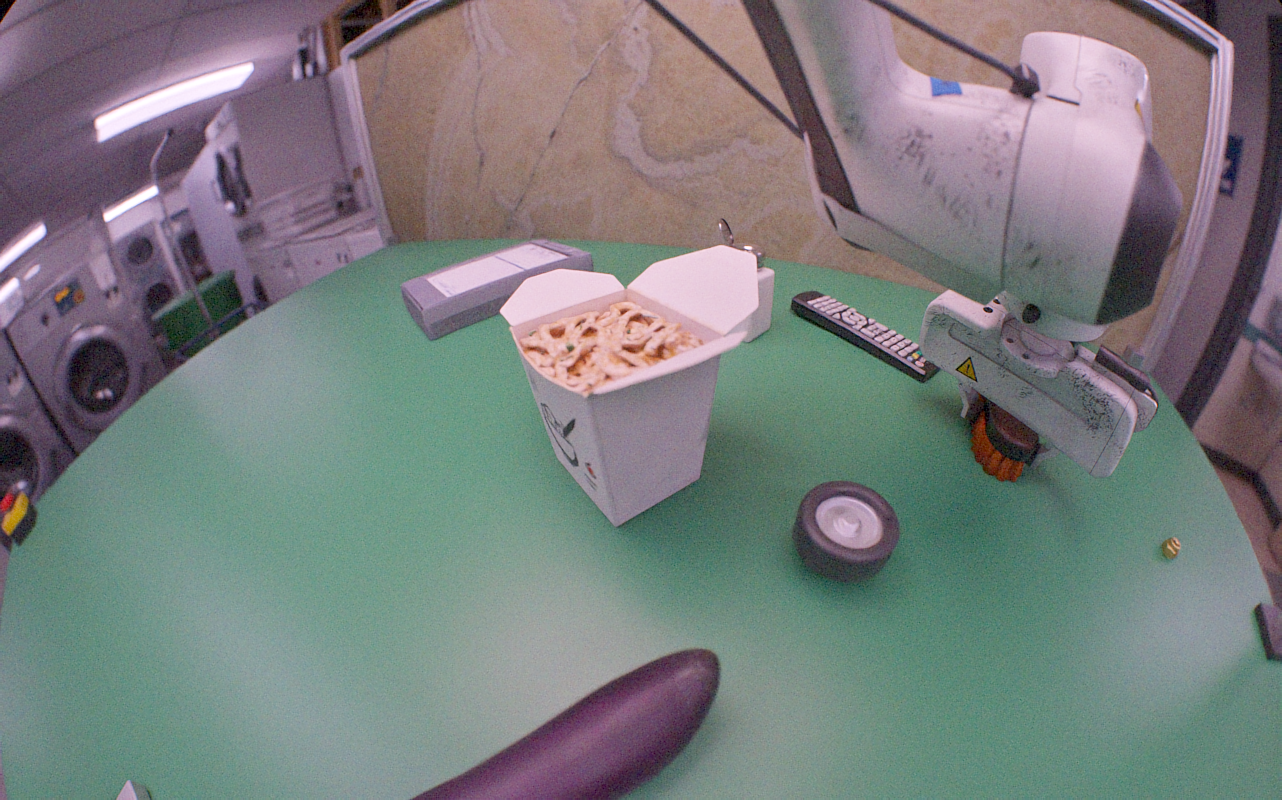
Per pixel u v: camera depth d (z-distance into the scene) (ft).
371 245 4.157
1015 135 0.320
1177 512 0.725
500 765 0.455
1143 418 0.543
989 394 0.936
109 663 0.495
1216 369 1.887
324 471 1.091
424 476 1.061
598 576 0.827
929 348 1.065
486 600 0.788
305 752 0.511
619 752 0.463
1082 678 0.509
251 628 0.689
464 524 0.936
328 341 1.834
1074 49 0.256
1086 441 0.690
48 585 0.584
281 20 3.796
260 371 1.686
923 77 0.419
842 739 0.552
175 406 1.546
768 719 0.596
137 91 2.590
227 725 0.505
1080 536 0.759
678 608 0.766
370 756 0.532
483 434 1.182
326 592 0.783
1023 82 0.289
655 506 0.959
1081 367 0.648
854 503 0.769
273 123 5.100
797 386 1.288
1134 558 0.667
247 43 3.898
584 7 1.648
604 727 0.485
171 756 0.401
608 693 0.529
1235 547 0.543
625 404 0.708
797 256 2.182
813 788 0.499
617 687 0.534
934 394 1.235
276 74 6.390
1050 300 0.407
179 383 1.778
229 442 1.240
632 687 0.524
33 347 2.029
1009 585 0.708
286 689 0.598
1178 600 0.532
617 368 0.732
